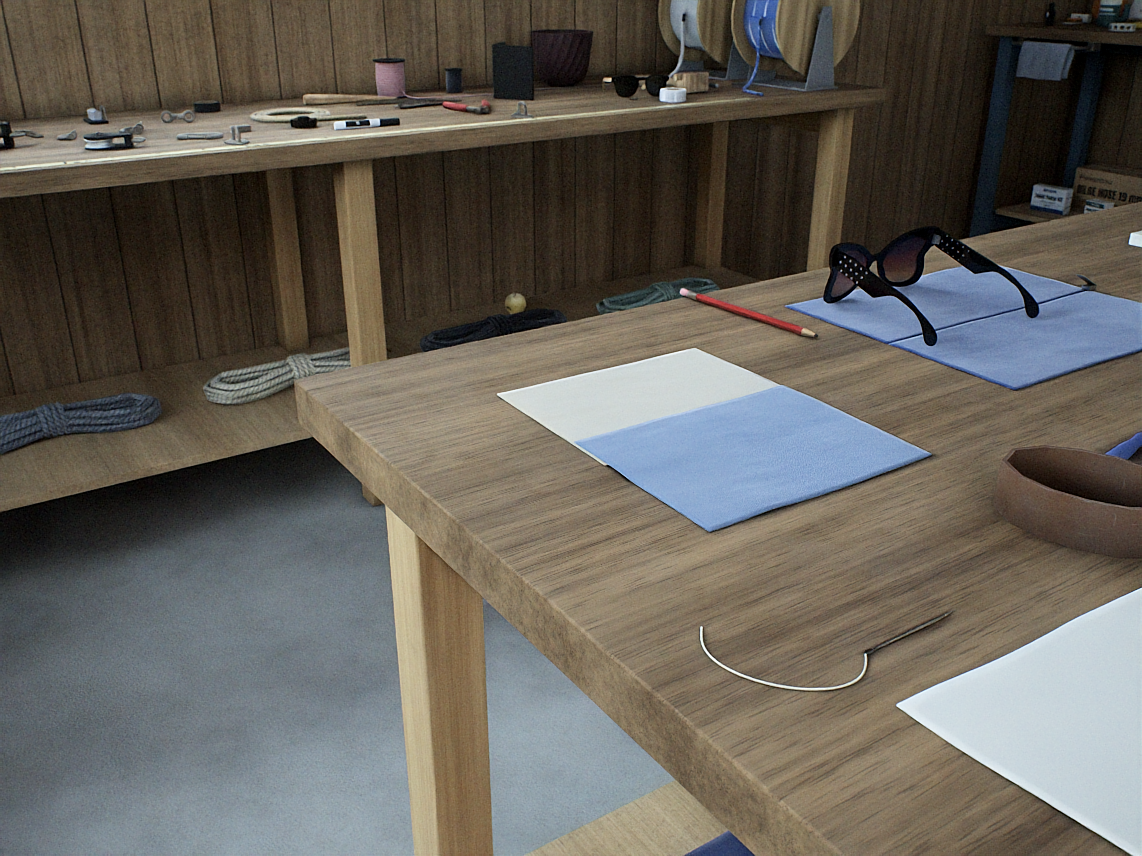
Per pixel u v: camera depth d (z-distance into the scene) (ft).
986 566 1.988
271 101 8.171
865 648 1.755
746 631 1.800
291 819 4.948
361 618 6.437
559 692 5.791
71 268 7.915
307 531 7.404
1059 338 3.144
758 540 2.077
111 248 8.020
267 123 7.127
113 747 5.398
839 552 2.035
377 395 2.759
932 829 1.394
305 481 8.102
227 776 5.207
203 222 8.327
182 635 6.281
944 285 3.640
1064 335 3.168
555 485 2.293
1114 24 11.282
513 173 9.696
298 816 4.965
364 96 8.123
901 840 1.377
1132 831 1.382
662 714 1.645
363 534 7.364
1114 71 13.303
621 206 10.492
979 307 3.416
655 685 1.668
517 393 2.756
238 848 4.789
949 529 2.115
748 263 11.707
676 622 1.824
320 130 6.843
